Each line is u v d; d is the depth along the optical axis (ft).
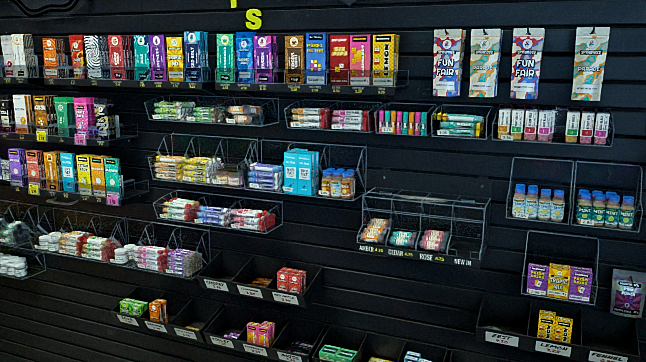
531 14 5.284
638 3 4.931
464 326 6.168
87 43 6.768
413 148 6.047
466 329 6.221
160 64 6.411
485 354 6.158
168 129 7.218
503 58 5.459
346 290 6.664
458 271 6.069
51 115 7.336
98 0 7.246
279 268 6.960
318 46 5.613
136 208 7.700
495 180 5.725
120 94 7.412
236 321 7.394
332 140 6.345
